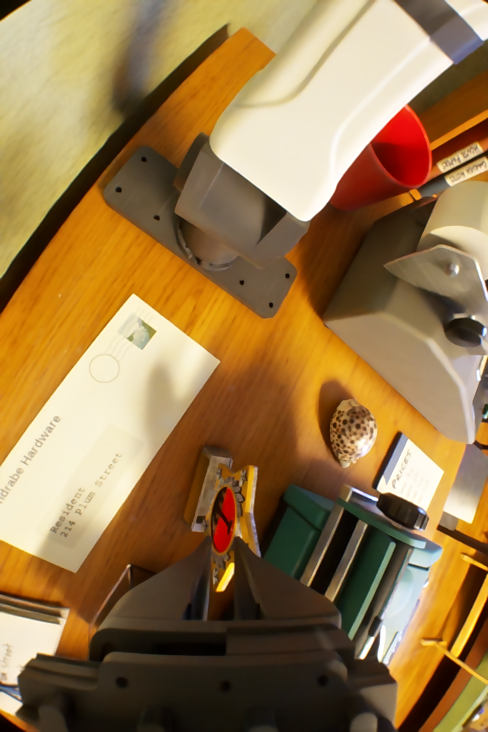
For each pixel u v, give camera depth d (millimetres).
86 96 186
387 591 213
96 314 244
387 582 214
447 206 214
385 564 190
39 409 226
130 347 255
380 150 326
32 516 222
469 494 1429
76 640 235
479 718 1433
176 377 274
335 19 73
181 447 278
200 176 137
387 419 399
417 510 225
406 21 66
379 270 284
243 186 148
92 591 243
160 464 270
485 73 666
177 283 273
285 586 84
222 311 293
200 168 133
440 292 249
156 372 266
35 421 224
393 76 83
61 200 254
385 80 84
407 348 278
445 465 467
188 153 147
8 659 193
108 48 167
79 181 264
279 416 324
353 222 365
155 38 208
